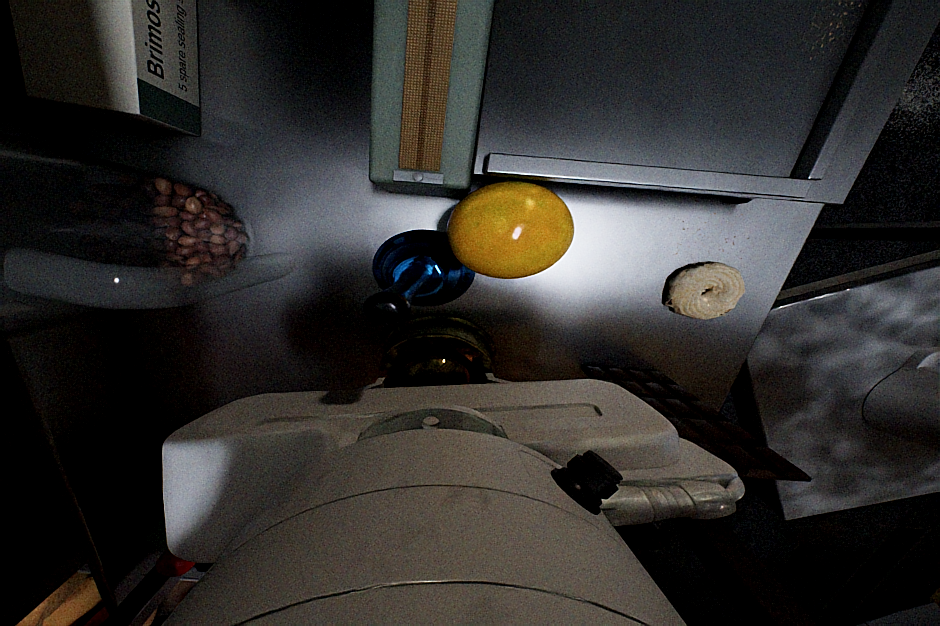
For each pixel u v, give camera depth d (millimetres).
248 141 210
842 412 377
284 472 97
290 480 67
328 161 214
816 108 152
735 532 1541
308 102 202
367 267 239
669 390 236
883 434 388
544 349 262
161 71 175
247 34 190
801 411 377
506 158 152
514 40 143
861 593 1705
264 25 189
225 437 99
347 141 210
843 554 1591
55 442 227
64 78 163
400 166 161
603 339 259
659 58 145
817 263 1081
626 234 230
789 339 344
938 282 321
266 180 218
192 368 271
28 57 160
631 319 253
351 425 126
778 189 156
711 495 90
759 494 473
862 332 341
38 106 195
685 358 265
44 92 166
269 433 100
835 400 371
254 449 97
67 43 158
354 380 274
